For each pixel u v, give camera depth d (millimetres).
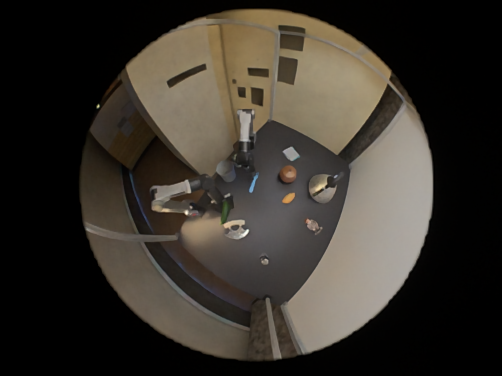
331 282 326
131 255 451
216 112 1011
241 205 734
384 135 331
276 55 363
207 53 341
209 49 308
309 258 591
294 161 853
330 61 250
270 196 755
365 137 753
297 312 291
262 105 1035
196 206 632
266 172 818
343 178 802
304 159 862
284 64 481
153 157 1920
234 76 780
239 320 598
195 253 603
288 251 620
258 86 818
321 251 602
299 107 827
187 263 1183
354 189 653
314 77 471
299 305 345
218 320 471
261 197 753
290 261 593
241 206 731
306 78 519
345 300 142
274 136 949
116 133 699
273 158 862
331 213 699
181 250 1256
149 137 1891
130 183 1586
